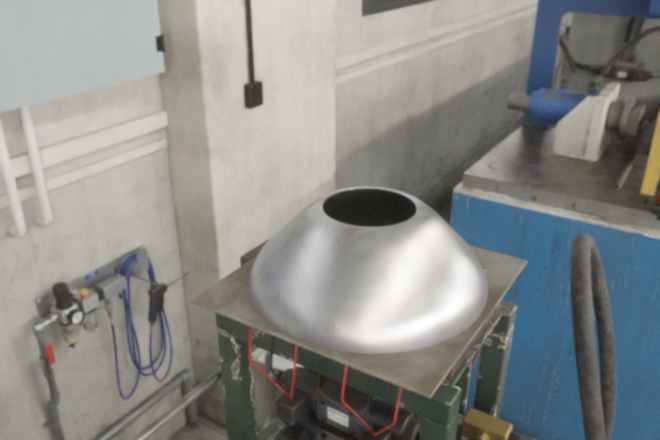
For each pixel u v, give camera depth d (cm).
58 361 188.0
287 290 60.2
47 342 182.9
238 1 190.5
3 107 141.5
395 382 53.4
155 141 198.8
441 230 63.4
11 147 159.2
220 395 241.6
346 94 295.4
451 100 412.0
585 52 252.5
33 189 165.4
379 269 58.2
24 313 174.0
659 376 190.8
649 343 188.7
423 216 62.9
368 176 335.1
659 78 241.5
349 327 56.9
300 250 61.5
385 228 60.2
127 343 211.1
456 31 391.8
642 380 194.3
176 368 236.2
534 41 239.1
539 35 237.3
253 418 82.7
